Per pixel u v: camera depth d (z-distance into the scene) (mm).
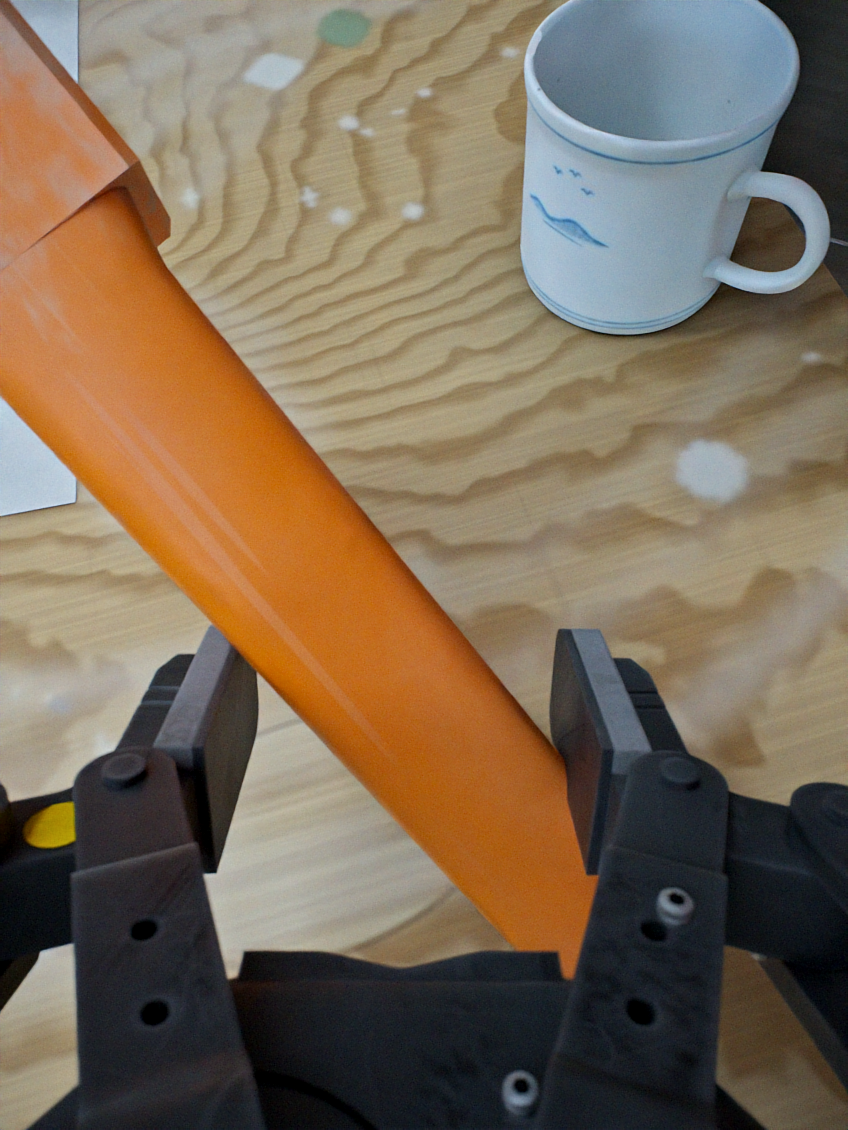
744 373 238
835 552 212
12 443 241
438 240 268
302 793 193
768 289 216
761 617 206
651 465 226
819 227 195
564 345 246
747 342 243
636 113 245
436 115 294
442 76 304
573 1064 64
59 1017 175
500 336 249
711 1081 64
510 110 293
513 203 273
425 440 234
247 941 180
